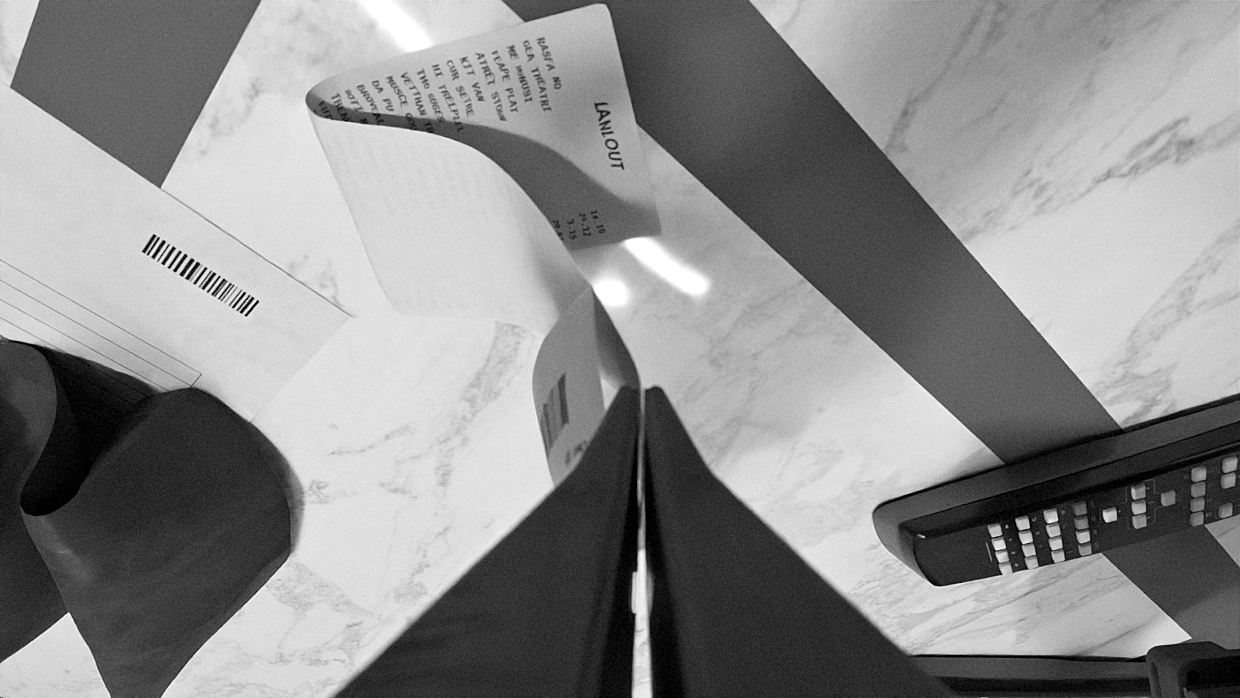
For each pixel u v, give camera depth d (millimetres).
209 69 168
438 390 239
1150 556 302
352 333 223
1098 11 157
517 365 231
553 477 144
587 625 54
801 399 240
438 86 170
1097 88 169
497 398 242
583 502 72
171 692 406
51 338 225
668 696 64
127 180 187
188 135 179
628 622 80
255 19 161
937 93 170
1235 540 294
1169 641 353
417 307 198
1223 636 349
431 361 231
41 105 174
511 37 162
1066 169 183
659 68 167
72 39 163
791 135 178
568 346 119
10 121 176
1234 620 338
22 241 200
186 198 192
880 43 163
